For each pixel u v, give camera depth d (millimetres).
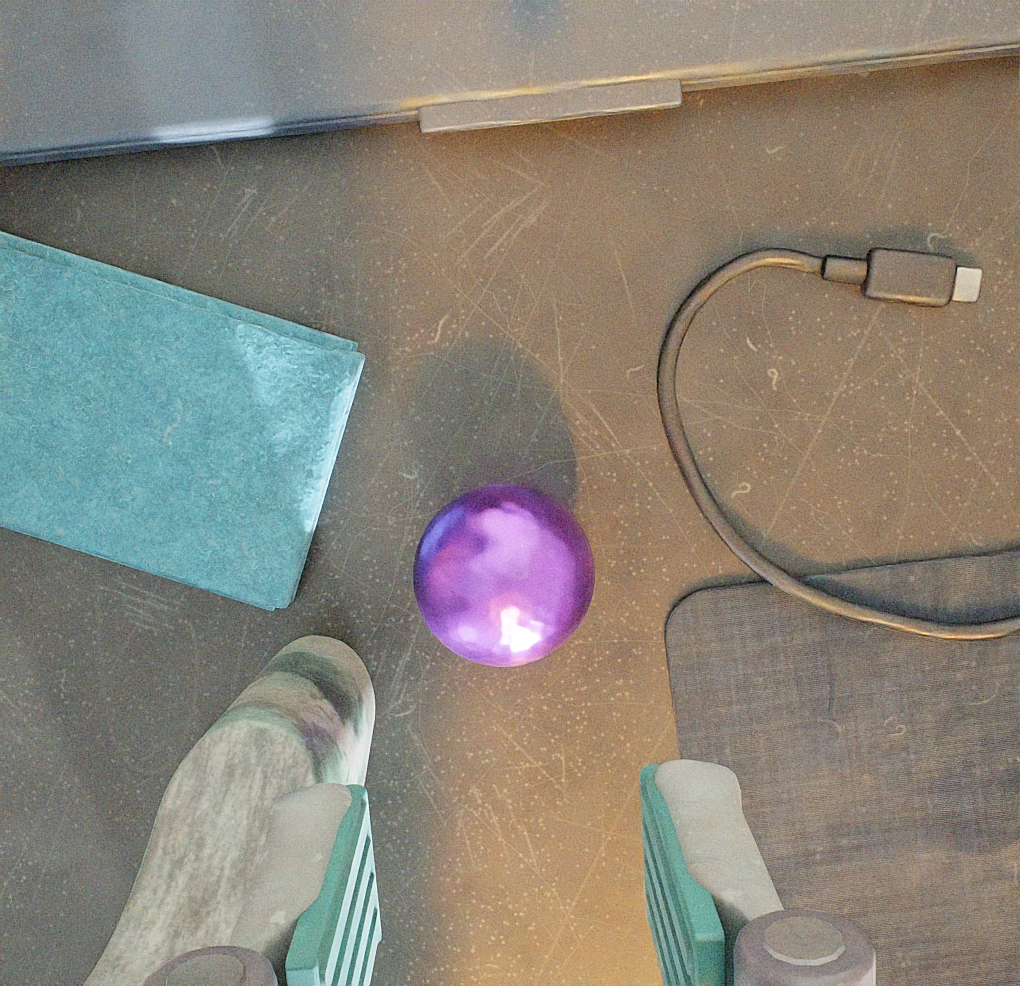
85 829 354
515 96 311
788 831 344
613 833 349
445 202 333
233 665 348
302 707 284
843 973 142
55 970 359
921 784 342
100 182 336
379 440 340
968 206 329
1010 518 337
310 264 336
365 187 334
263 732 266
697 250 332
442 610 307
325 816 183
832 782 343
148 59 311
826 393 335
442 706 347
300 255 336
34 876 356
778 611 338
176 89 312
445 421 339
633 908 351
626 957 353
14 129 314
